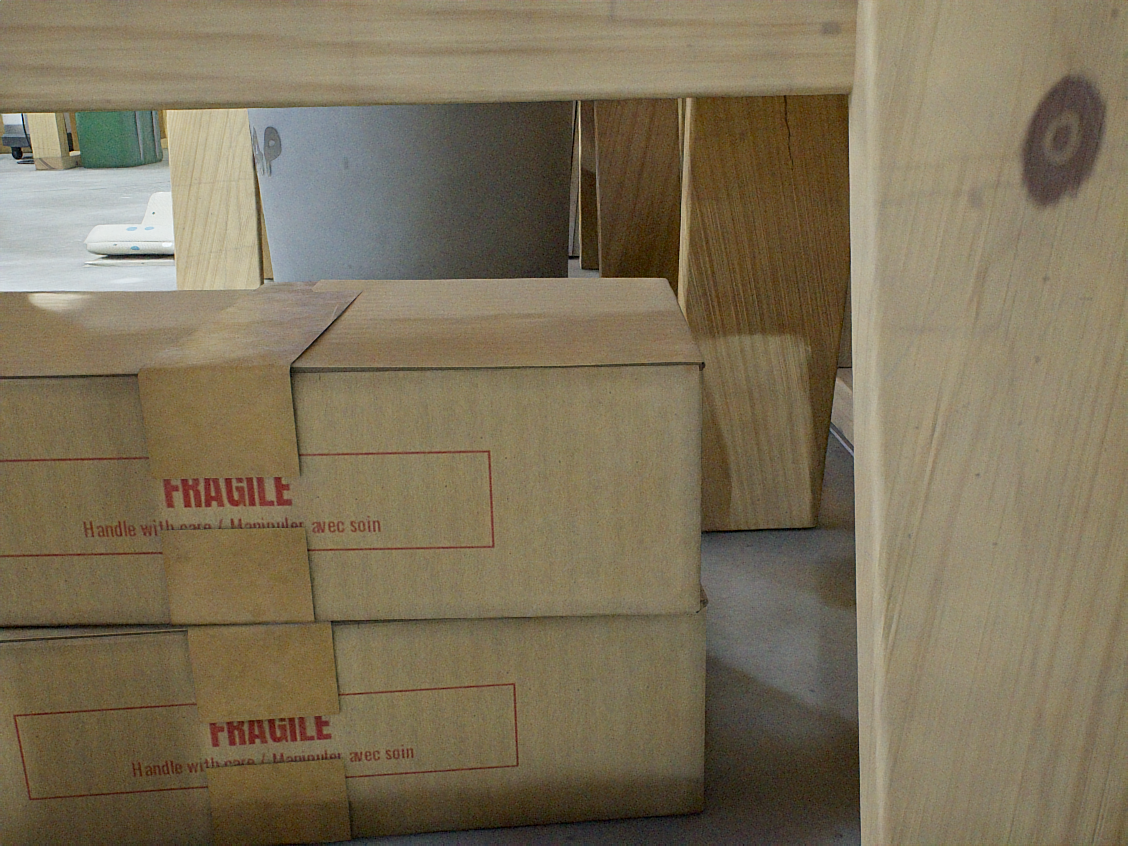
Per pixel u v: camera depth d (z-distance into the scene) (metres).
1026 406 0.276
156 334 0.409
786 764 0.450
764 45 0.277
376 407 0.358
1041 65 0.271
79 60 0.271
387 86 0.276
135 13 0.268
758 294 0.595
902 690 0.280
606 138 1.190
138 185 3.070
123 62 0.272
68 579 0.377
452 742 0.402
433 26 0.272
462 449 0.362
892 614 0.278
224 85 0.274
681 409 0.358
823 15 0.276
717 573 0.622
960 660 0.280
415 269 0.892
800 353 0.614
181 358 0.366
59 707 0.386
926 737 0.281
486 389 0.356
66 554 0.374
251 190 1.179
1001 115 0.272
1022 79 0.271
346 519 0.370
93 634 0.381
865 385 0.280
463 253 0.897
